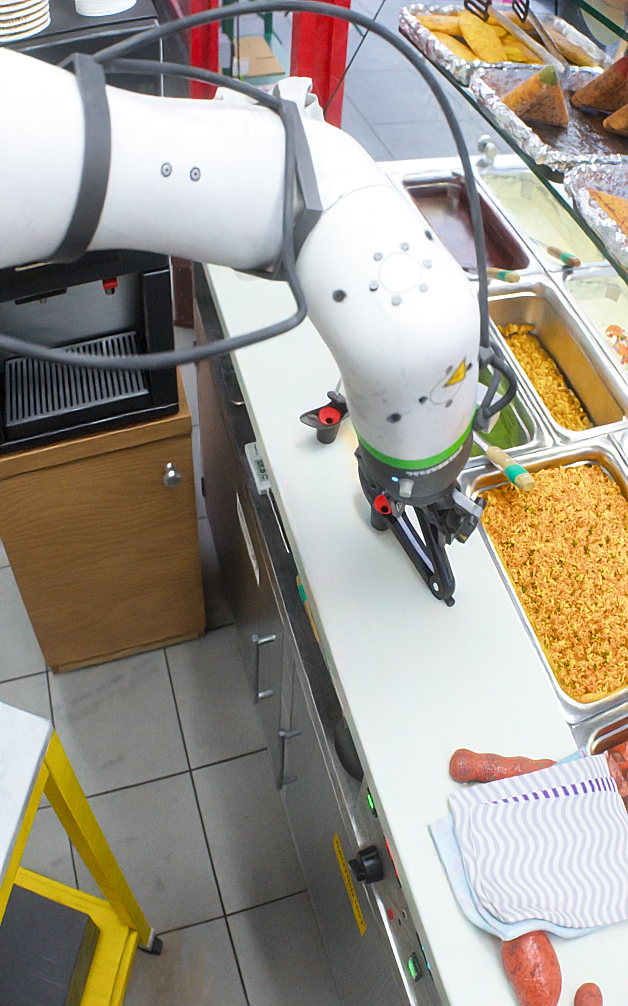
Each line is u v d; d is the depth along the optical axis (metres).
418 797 0.688
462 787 0.695
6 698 1.671
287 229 0.453
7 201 0.357
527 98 0.965
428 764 0.708
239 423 1.294
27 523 1.351
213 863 1.503
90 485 1.347
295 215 0.499
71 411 1.226
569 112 1.057
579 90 1.061
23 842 0.684
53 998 1.030
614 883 0.632
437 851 0.657
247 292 1.103
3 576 1.866
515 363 1.104
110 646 1.689
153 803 1.568
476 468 0.975
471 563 0.850
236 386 1.320
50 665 1.661
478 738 0.726
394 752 0.713
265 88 3.169
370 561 0.842
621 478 0.997
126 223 0.431
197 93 2.488
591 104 1.057
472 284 1.211
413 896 0.634
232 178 0.458
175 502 1.455
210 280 1.132
